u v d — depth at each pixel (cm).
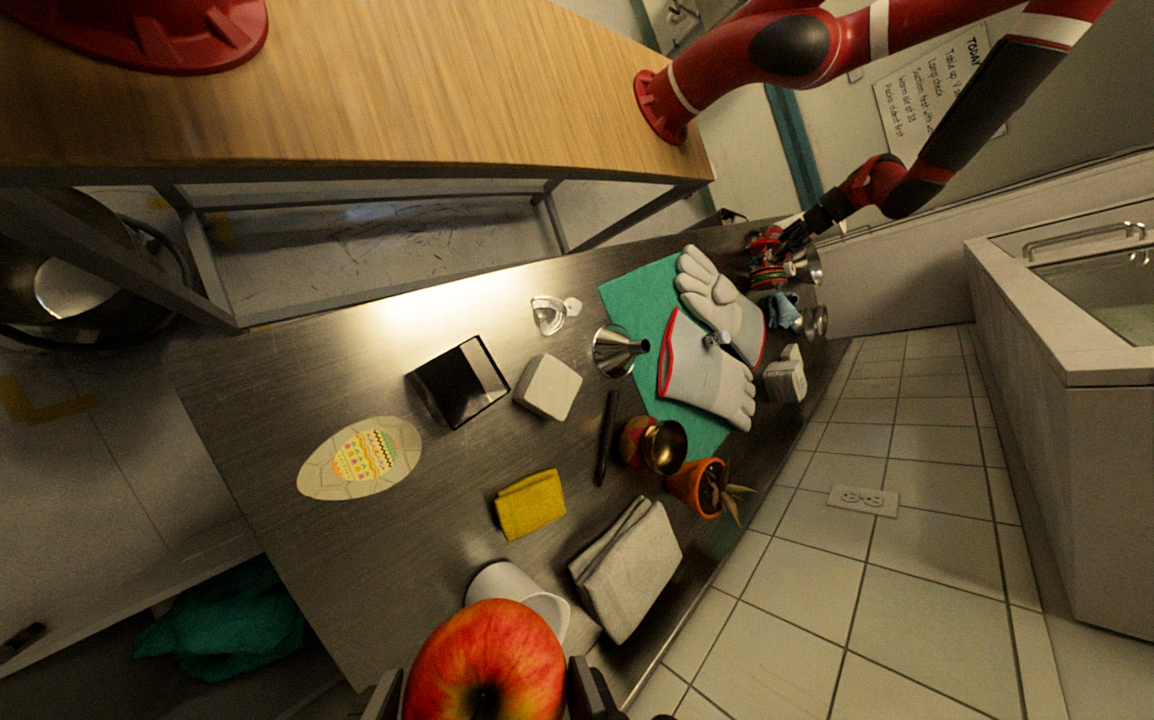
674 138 79.4
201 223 80.1
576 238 173.3
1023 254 59.4
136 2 22.8
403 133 39.9
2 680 35.2
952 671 30.9
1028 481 47.6
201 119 27.6
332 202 95.3
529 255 153.9
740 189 237.5
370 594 31.5
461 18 46.8
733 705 35.6
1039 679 27.8
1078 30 37.4
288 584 27.6
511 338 45.9
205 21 26.8
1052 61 40.0
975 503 47.4
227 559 46.7
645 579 46.8
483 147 47.2
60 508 62.6
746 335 81.4
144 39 24.3
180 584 42.5
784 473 73.3
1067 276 45.6
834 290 138.7
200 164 28.1
